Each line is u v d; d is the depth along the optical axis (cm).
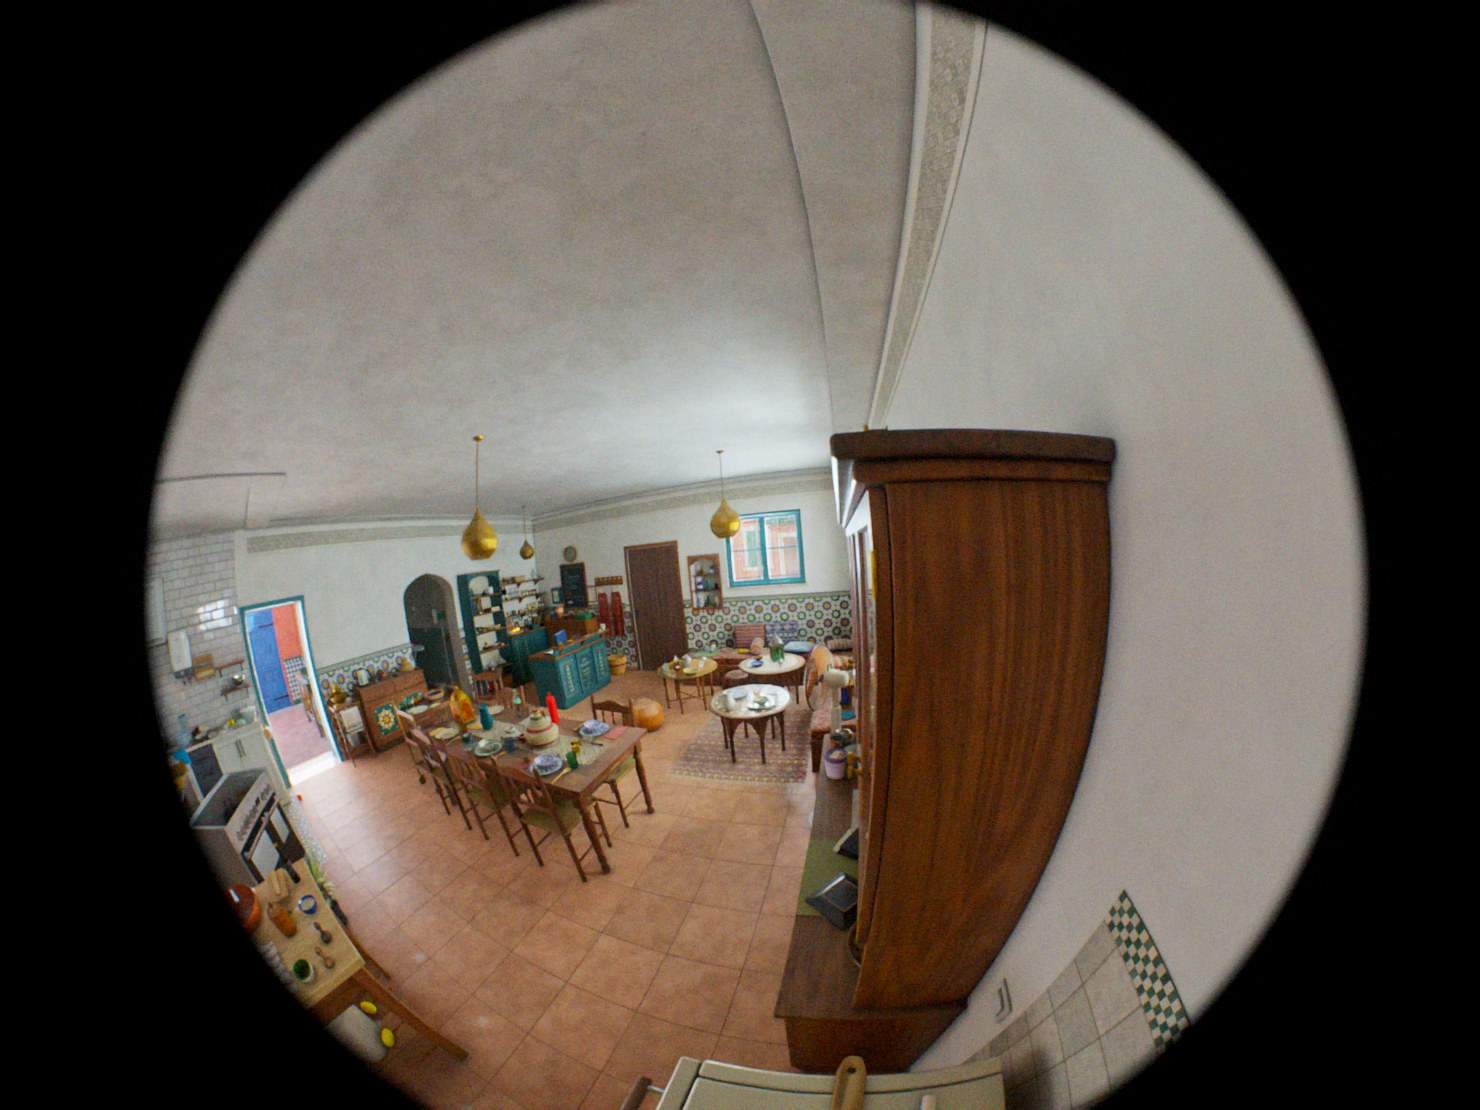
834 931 78.1
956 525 36.1
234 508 84.5
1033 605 35.1
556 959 114.5
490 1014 64.1
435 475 260.9
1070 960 20.8
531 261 76.3
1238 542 11.7
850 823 127.9
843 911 82.9
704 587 620.8
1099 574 32.4
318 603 240.5
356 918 72.6
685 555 603.8
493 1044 46.9
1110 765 29.0
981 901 40.4
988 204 31.3
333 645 259.5
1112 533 31.1
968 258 47.7
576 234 71.2
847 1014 49.0
